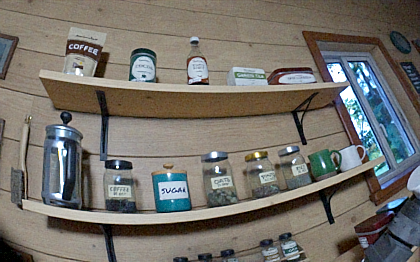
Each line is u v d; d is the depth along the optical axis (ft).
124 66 2.538
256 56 3.625
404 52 5.791
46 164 1.036
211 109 2.411
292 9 5.021
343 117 3.332
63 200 0.922
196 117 2.488
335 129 3.176
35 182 1.149
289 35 4.343
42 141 1.467
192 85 2.090
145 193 1.664
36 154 1.342
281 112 3.026
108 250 1.066
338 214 2.169
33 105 1.638
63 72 1.702
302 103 2.950
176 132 2.277
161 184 1.399
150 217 1.128
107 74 2.357
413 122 4.211
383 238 1.014
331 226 2.024
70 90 1.613
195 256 1.374
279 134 2.786
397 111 4.487
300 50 4.168
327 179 1.880
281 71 2.806
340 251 1.778
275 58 3.766
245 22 4.088
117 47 2.666
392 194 2.533
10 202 0.823
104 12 2.919
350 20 5.807
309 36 4.481
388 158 3.555
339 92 3.087
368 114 4.166
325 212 2.153
